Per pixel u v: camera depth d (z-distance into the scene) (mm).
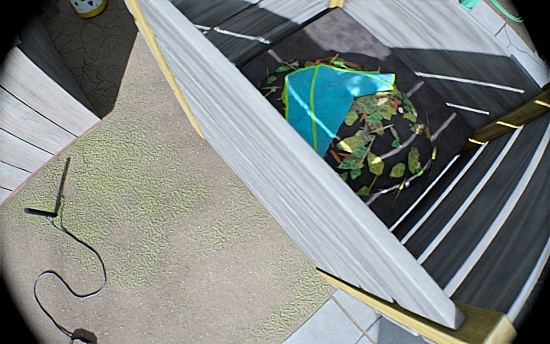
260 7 737
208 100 498
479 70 715
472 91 780
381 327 922
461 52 726
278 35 927
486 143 841
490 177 607
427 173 777
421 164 729
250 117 350
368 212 290
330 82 704
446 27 712
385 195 750
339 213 321
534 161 498
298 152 304
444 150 803
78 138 978
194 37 337
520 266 312
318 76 716
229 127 511
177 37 371
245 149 531
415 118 728
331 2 960
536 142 531
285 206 609
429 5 706
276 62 844
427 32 774
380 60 878
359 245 343
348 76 710
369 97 688
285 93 724
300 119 694
